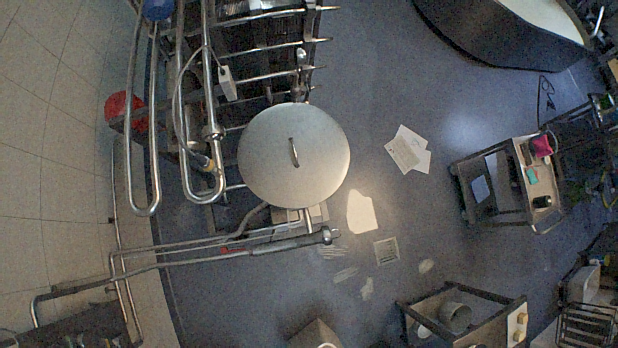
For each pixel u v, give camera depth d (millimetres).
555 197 1043
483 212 1672
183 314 1649
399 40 2150
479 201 1678
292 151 942
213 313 1659
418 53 2125
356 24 2176
